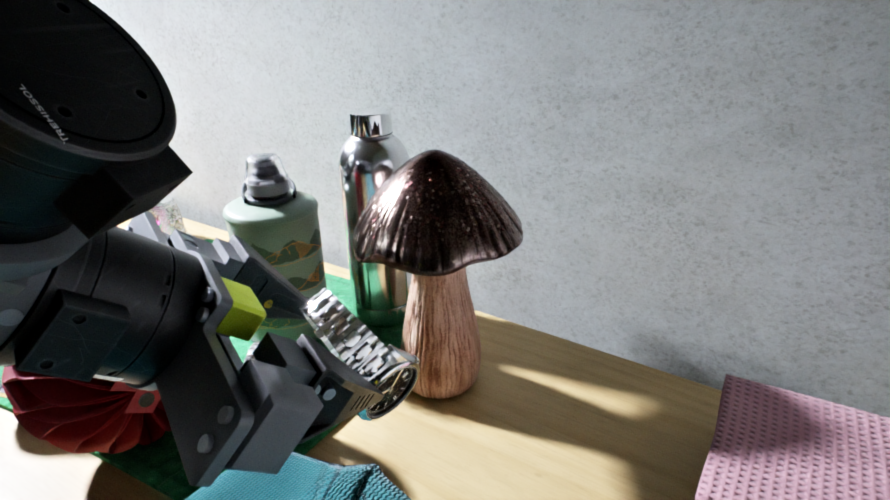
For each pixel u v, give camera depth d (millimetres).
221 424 200
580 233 590
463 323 498
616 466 450
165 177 169
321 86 721
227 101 830
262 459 206
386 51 648
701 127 495
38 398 424
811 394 522
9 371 431
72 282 204
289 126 778
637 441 473
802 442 399
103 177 156
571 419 496
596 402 515
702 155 502
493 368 562
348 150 558
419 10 607
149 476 450
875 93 429
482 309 698
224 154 877
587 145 554
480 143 620
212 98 846
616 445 470
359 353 290
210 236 868
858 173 449
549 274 628
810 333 505
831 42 432
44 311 200
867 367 492
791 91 454
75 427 429
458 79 609
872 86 429
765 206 489
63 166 150
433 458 460
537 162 590
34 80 148
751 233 502
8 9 153
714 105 484
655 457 458
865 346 487
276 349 234
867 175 447
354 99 698
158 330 225
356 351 290
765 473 375
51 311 198
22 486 456
